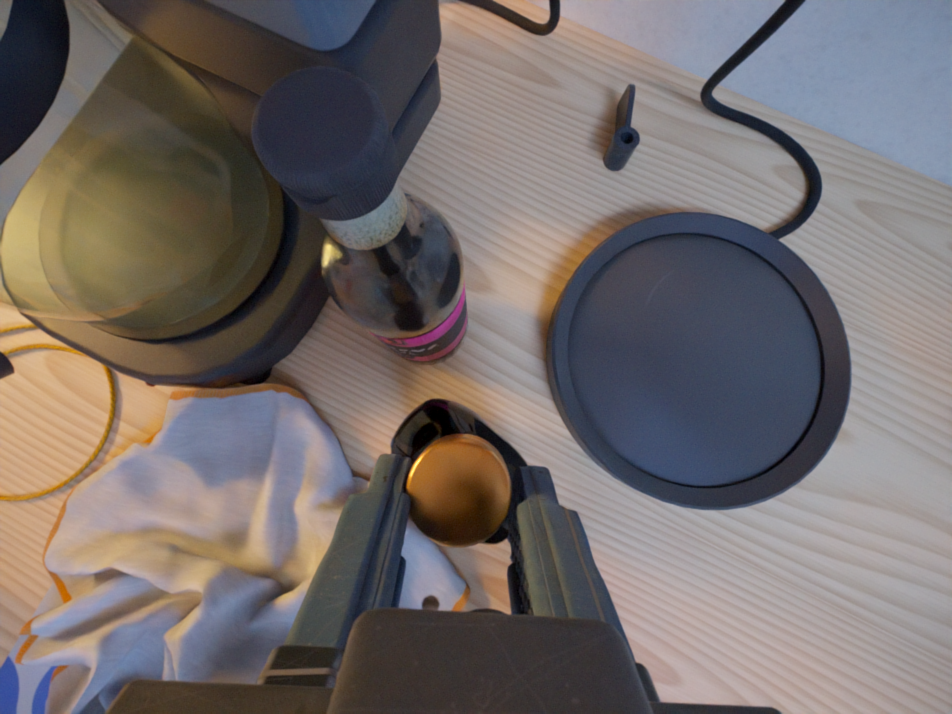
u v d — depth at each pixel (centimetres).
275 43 18.5
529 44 30.2
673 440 24.3
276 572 23.9
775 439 24.4
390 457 13.2
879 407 26.4
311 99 8.1
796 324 25.5
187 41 21.9
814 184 28.1
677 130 29.3
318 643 7.2
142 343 22.2
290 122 8.1
